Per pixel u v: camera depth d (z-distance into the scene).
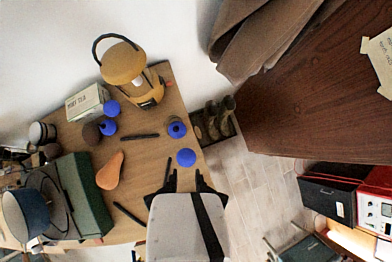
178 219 0.130
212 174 1.205
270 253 1.121
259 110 0.835
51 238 0.219
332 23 0.233
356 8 0.151
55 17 0.128
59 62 0.218
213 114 1.083
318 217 1.215
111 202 0.333
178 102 0.388
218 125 1.256
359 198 0.552
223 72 0.372
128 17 0.214
